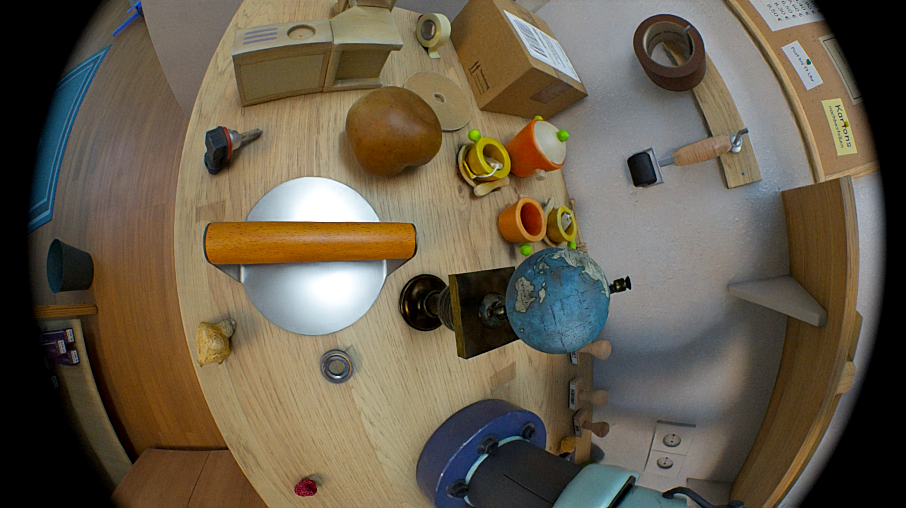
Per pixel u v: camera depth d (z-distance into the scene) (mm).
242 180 157
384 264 220
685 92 213
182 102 317
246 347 141
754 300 137
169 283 513
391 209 235
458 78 317
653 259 312
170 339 470
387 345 211
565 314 84
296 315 170
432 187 264
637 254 336
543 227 295
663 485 217
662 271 299
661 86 226
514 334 160
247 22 147
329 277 191
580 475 117
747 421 120
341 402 176
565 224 343
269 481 111
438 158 274
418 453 201
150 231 467
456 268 265
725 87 146
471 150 273
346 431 171
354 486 156
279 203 174
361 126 169
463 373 248
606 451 363
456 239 271
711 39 136
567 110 403
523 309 94
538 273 94
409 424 205
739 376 162
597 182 383
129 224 382
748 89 119
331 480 146
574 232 341
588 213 408
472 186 295
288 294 169
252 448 116
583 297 84
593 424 323
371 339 204
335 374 176
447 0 396
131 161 371
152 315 429
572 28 335
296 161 188
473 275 149
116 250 319
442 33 260
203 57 252
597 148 370
